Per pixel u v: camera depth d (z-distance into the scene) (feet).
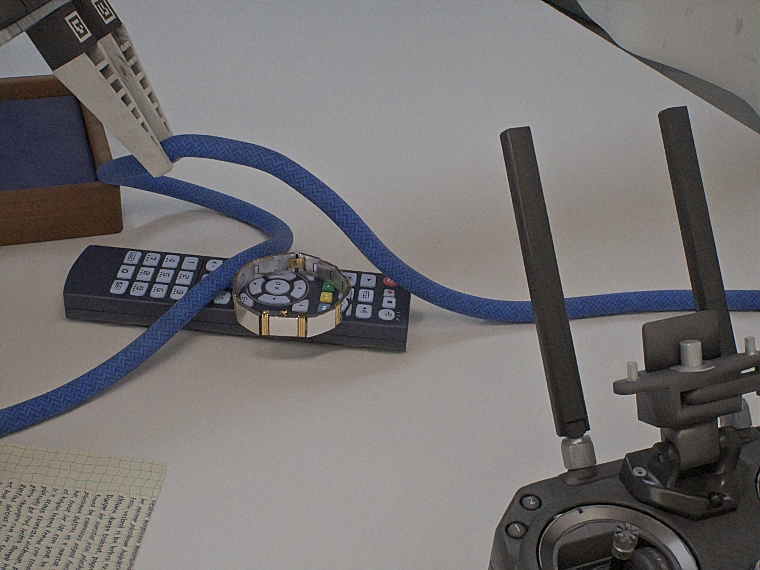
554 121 2.758
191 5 3.208
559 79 2.963
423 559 1.592
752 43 2.872
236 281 1.923
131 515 1.620
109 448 1.731
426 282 1.972
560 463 1.771
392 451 1.768
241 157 1.843
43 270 2.103
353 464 1.738
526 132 1.494
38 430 1.753
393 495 1.690
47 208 2.137
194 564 1.557
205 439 1.762
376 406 1.852
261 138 2.585
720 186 2.544
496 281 2.174
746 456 1.527
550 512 1.412
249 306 1.938
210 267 2.020
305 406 1.840
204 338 1.968
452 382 1.916
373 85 2.856
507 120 2.745
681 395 1.419
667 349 1.430
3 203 2.103
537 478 1.740
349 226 1.878
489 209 2.393
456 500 1.690
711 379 1.411
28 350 1.910
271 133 2.608
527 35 3.194
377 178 2.470
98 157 2.249
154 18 3.113
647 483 1.437
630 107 2.852
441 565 1.586
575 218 2.387
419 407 1.857
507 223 2.352
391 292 1.994
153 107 1.887
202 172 2.440
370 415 1.833
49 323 1.974
